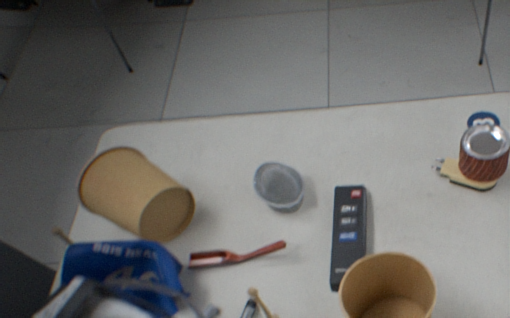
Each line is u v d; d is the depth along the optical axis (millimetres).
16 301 952
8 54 2253
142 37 2295
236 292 726
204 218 799
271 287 728
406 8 2322
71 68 2199
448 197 799
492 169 741
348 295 624
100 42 2287
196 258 754
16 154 1944
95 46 2273
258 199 814
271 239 772
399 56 2150
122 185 704
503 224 767
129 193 701
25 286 975
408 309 688
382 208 794
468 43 2172
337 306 707
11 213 1796
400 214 786
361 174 833
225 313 709
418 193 806
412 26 2251
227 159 863
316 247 761
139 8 2411
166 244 776
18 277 966
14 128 2018
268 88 2082
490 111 894
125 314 421
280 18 2326
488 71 2074
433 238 759
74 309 428
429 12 2298
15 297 952
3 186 1863
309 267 743
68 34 2322
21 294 964
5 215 1792
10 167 1910
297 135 885
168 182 724
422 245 754
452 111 899
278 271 741
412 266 626
